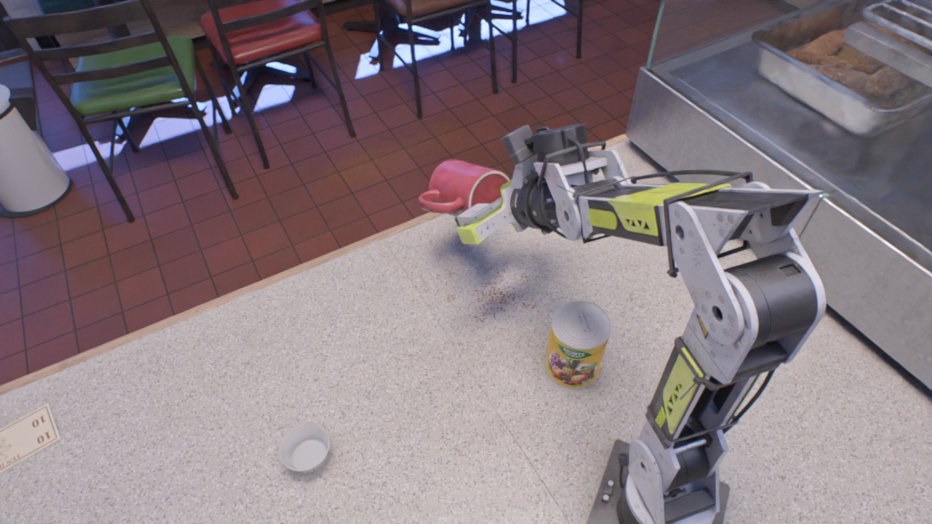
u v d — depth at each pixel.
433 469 0.753
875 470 0.741
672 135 1.019
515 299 0.923
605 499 0.702
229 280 2.131
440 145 2.599
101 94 2.039
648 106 1.043
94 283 2.135
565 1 3.416
